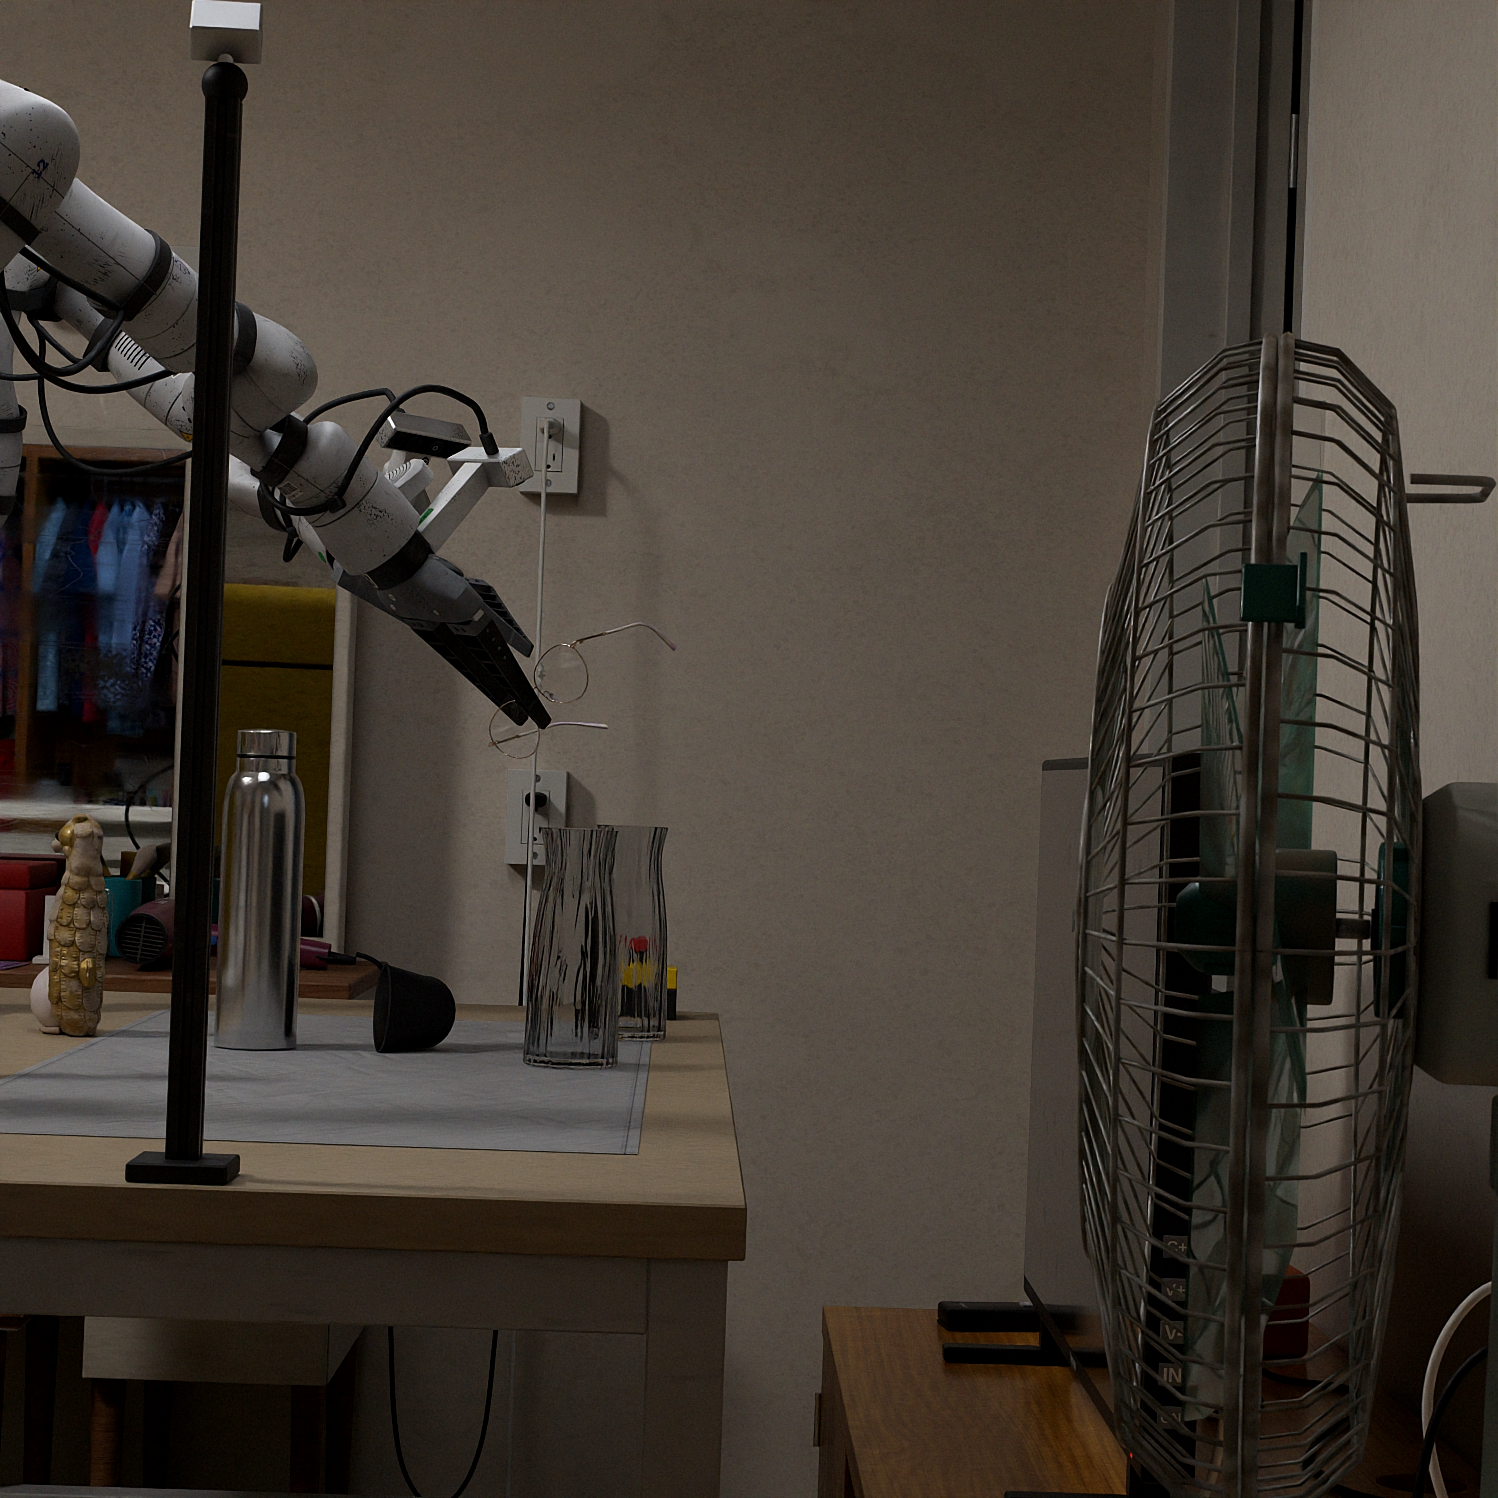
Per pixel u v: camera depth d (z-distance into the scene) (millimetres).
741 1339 4211
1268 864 1058
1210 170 4057
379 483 2634
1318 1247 2821
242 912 2881
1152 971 1968
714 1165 2152
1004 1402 2405
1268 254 4057
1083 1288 2256
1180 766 1945
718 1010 4214
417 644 4212
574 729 4214
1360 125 2817
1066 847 2464
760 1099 4214
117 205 4212
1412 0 2619
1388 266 2675
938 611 4223
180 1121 1981
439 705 4212
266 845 2881
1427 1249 2402
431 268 4217
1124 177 4231
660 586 4218
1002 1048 4219
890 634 4221
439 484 4215
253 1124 2289
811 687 4219
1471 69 2400
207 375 1982
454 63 4220
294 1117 2345
